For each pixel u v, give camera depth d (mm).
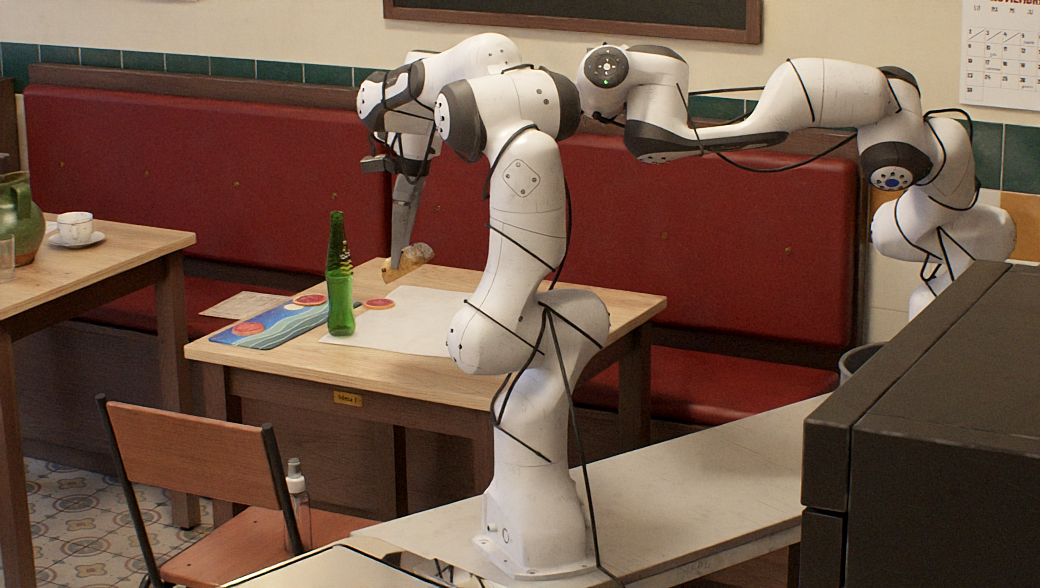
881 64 4190
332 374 3542
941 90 4139
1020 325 1972
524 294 2800
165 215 5118
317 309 3903
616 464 3264
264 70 4975
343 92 4815
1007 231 3325
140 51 5155
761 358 4452
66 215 4436
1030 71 4023
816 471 1729
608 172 4457
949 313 2016
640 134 3048
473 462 4411
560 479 2902
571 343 2857
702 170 4342
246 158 4942
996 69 4058
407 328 3779
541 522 2850
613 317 3833
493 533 2935
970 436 1670
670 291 4458
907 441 1680
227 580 3336
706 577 4195
